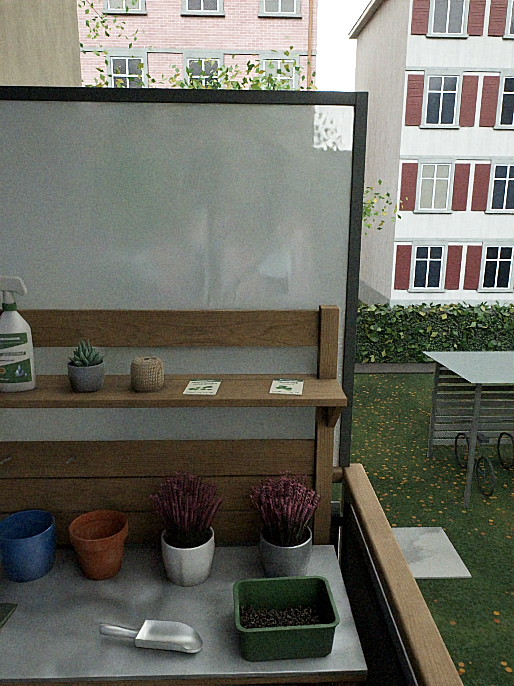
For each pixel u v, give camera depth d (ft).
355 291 4.799
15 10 10.724
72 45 14.398
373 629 4.363
